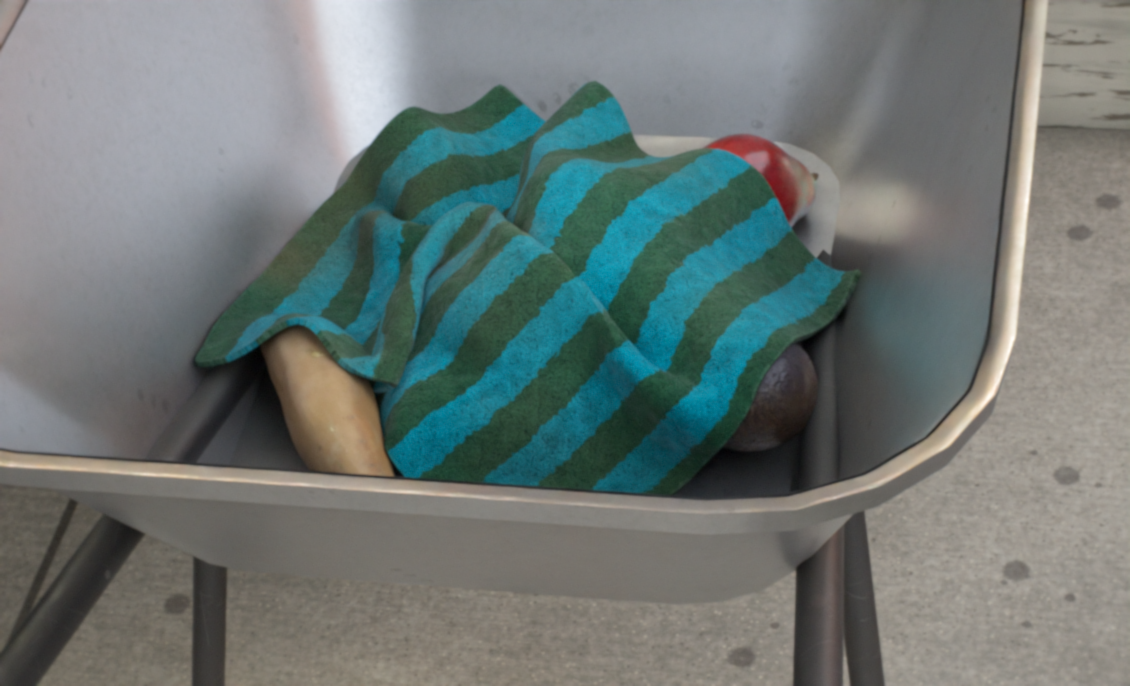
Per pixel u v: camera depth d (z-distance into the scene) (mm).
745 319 1560
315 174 1813
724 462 1594
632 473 1579
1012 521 1988
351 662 1949
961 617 1925
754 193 1668
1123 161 2278
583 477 1579
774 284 1636
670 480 1576
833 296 1658
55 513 2090
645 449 1578
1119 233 2211
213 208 1714
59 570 2044
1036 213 2239
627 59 1845
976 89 1538
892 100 1772
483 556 1416
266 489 1278
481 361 1584
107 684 1955
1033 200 2252
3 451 1313
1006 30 1515
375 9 1877
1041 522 1984
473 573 1461
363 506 1275
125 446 1572
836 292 1661
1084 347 2116
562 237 1591
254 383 1680
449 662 1940
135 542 1537
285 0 1848
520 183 1686
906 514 2003
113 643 1984
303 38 1853
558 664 1928
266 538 1435
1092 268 2183
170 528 1439
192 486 1286
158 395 1614
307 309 1712
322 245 1765
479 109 1846
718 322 1558
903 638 1915
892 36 1790
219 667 1752
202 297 1679
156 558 2044
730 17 1835
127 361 1595
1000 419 2067
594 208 1602
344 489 1267
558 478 1579
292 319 1618
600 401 1576
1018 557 1961
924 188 1584
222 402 1635
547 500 1249
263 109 1794
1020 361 2112
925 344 1432
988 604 1931
